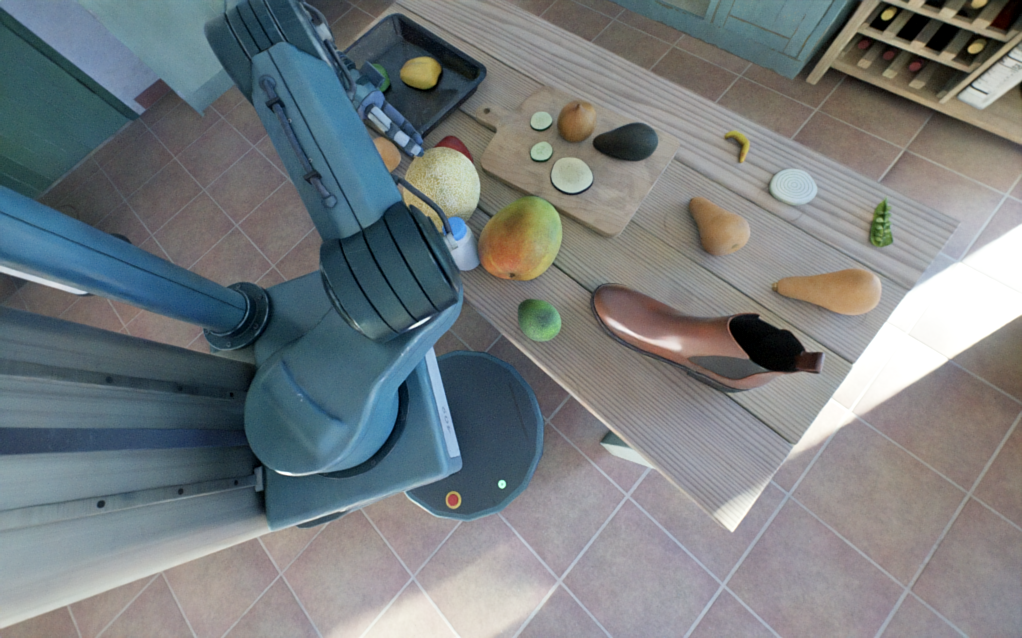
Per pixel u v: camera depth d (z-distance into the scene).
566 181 0.693
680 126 0.725
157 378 0.333
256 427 0.341
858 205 0.625
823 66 1.609
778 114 1.665
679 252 0.651
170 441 0.323
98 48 2.048
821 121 1.622
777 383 0.560
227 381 0.409
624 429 0.572
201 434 0.354
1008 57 1.286
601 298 0.594
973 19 1.380
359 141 0.320
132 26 1.806
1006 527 1.115
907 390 1.262
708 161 0.693
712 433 0.552
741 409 0.557
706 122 0.720
